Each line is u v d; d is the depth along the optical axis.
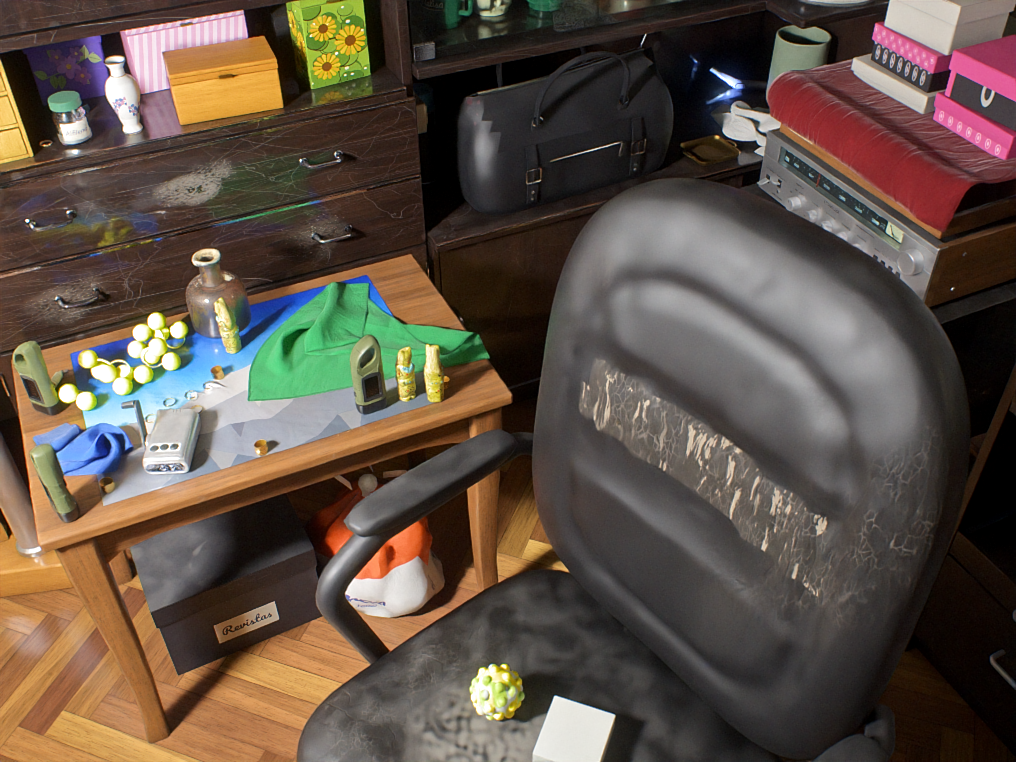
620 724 1.249
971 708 1.800
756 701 1.145
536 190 2.021
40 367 1.518
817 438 0.941
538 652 1.332
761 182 1.979
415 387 1.588
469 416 1.595
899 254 1.677
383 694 1.300
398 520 1.246
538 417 1.291
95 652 1.909
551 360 1.223
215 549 1.837
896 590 0.931
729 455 1.062
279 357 1.657
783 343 0.955
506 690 1.222
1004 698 1.671
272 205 1.815
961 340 1.775
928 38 1.719
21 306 1.724
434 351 1.536
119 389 1.591
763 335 0.972
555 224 2.098
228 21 1.773
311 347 1.674
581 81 2.006
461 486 1.292
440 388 1.574
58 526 1.406
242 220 1.807
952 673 1.783
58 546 1.398
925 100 1.739
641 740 1.232
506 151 1.948
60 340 1.795
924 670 1.862
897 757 1.732
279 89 1.709
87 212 1.676
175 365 1.642
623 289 1.096
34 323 1.753
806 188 1.882
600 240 1.095
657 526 1.176
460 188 2.065
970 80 1.650
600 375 1.171
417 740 1.244
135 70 1.750
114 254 1.741
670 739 1.233
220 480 1.470
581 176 2.075
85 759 1.744
